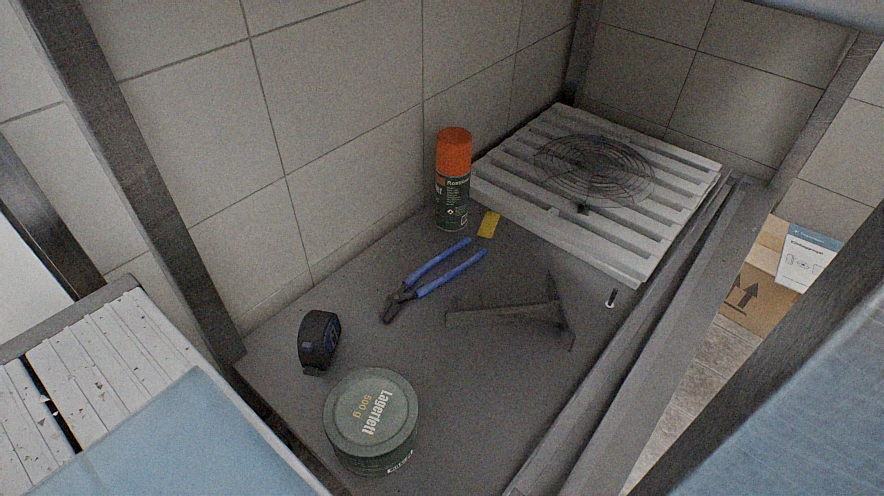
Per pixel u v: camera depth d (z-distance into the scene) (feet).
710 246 2.916
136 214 1.601
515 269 2.830
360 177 2.717
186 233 1.784
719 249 2.993
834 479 0.306
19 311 1.432
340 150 2.492
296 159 2.289
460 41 2.831
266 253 2.428
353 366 2.342
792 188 3.580
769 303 3.092
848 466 0.293
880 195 3.221
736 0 3.179
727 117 3.620
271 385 2.257
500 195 3.127
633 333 2.441
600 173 3.374
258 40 1.851
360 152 2.618
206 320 2.064
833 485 0.309
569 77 4.031
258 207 2.248
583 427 2.146
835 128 3.193
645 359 2.332
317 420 2.140
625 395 2.192
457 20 2.718
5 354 1.198
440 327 2.521
